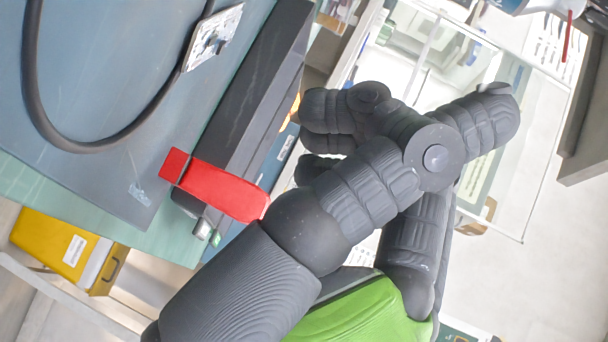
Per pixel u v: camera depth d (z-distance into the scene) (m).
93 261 1.801
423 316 0.137
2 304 1.966
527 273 2.484
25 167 0.158
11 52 0.119
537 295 2.467
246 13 0.326
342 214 0.133
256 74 0.389
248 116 0.384
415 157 0.134
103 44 0.167
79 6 0.140
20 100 0.134
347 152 0.197
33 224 1.818
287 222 0.132
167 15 0.208
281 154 1.898
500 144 0.142
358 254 2.425
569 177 0.725
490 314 2.436
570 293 2.481
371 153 0.136
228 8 0.267
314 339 0.128
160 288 2.356
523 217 2.533
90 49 0.160
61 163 0.178
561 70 2.696
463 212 1.912
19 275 1.742
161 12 0.200
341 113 0.177
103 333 2.298
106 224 0.266
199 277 0.135
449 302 2.434
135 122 0.229
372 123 0.172
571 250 2.521
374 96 0.175
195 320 0.128
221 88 0.362
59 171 0.179
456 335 2.406
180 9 0.218
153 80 0.230
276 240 0.133
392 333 0.132
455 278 2.456
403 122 0.140
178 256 0.531
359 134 0.182
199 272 0.138
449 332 2.406
